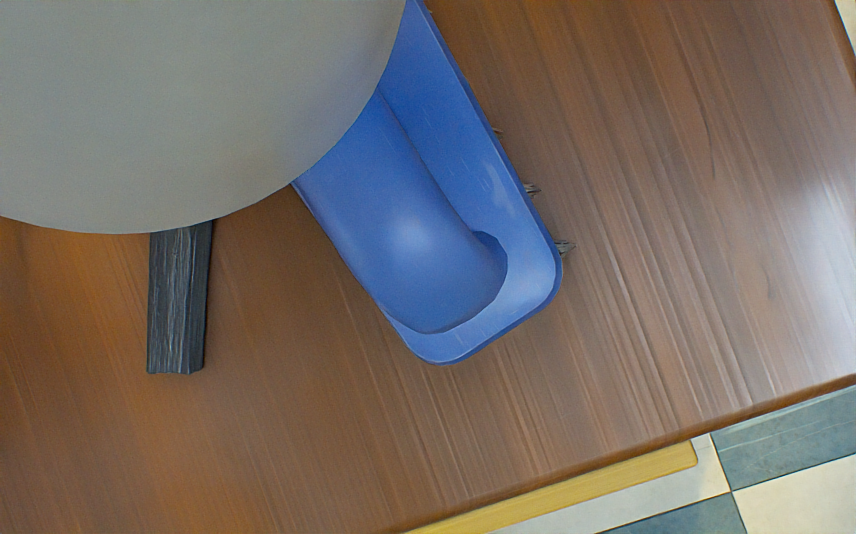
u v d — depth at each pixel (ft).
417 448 0.883
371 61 0.260
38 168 0.220
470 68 0.846
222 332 0.924
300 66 0.208
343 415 0.899
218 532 0.940
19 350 0.982
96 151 0.210
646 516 3.272
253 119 0.221
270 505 0.924
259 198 0.290
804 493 3.139
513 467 0.862
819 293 0.788
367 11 0.214
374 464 0.895
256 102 0.211
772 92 0.786
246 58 0.186
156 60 0.171
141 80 0.178
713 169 0.801
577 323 0.838
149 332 0.909
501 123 0.843
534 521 3.370
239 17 0.168
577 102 0.825
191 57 0.175
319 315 0.898
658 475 1.406
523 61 0.834
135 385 0.951
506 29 0.836
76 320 0.963
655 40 0.805
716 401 0.814
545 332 0.846
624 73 0.814
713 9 0.792
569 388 0.844
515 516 1.464
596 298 0.833
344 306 0.891
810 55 0.776
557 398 0.848
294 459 0.914
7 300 0.981
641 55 0.809
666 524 3.257
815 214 0.784
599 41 0.817
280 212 0.900
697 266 0.810
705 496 3.218
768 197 0.792
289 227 0.899
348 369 0.894
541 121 0.834
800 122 0.782
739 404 0.810
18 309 0.979
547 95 0.831
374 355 0.887
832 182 0.779
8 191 0.242
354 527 0.904
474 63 0.845
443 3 0.848
